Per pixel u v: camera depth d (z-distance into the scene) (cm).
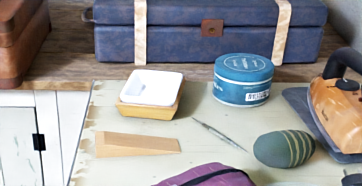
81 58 112.0
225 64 91.1
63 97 106.2
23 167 115.4
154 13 103.8
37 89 102.3
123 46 107.2
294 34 109.1
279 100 94.4
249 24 107.1
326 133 81.1
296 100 92.6
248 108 91.1
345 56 81.8
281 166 72.4
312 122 85.8
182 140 80.8
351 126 75.2
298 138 72.2
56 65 108.2
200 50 109.2
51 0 146.9
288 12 105.8
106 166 73.9
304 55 112.1
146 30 105.9
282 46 110.0
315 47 111.2
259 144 72.9
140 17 103.6
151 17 104.2
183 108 90.1
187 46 108.5
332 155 77.3
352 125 75.2
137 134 79.1
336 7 136.5
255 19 106.4
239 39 108.6
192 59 110.3
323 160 77.7
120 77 104.4
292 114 89.9
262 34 108.4
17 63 97.1
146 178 71.7
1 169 115.4
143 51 107.8
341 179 70.3
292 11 106.2
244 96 89.9
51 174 116.9
